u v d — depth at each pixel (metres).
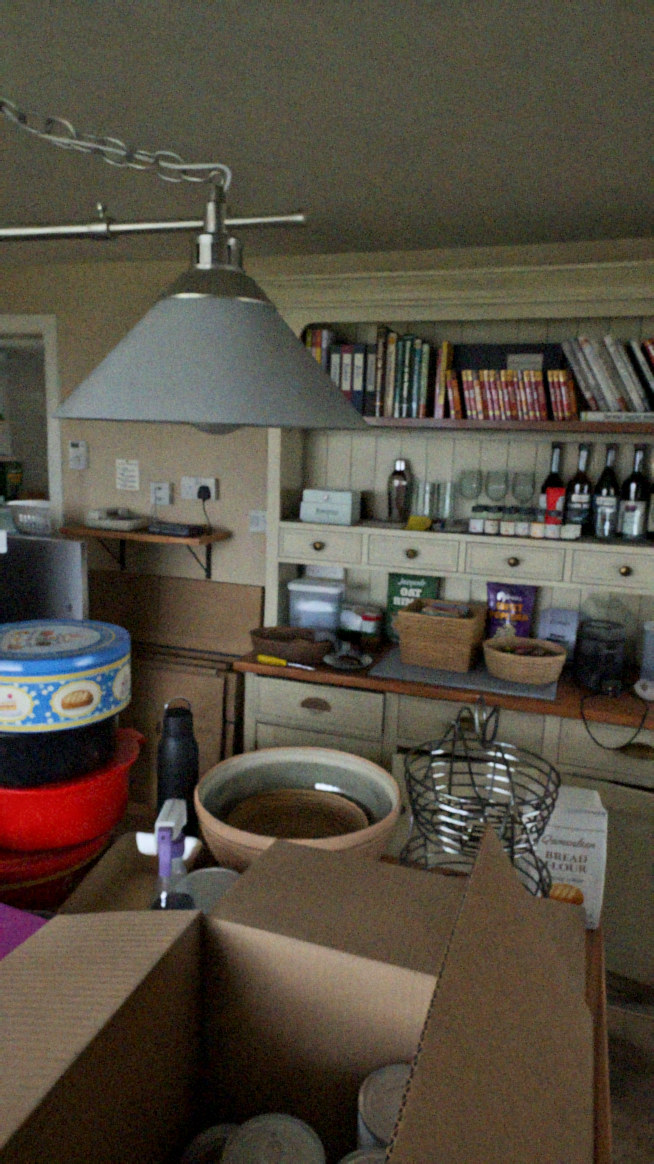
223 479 2.988
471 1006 0.431
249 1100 0.706
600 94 1.433
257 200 2.121
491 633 2.628
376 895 0.738
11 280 3.142
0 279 3.157
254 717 2.537
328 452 2.816
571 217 2.190
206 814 1.166
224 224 0.698
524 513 2.399
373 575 2.840
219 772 1.337
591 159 1.750
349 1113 0.672
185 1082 0.691
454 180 1.907
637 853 2.165
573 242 2.455
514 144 1.672
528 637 2.603
